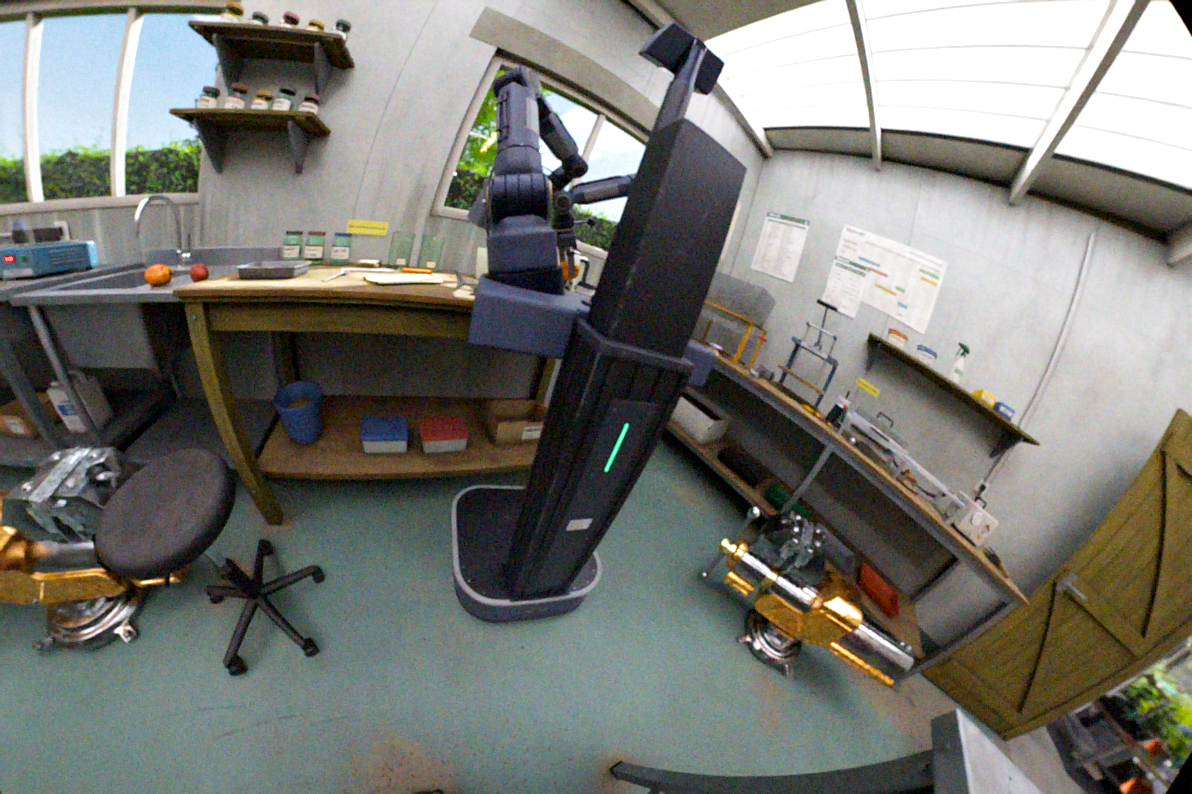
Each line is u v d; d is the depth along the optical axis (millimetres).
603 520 519
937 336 751
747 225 1920
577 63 736
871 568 927
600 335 352
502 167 377
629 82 892
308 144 439
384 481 1026
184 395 440
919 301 831
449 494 1139
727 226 312
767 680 566
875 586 782
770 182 1629
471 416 1339
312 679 248
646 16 601
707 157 251
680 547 1261
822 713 363
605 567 1058
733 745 342
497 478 1349
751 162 1576
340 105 419
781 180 1537
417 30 355
